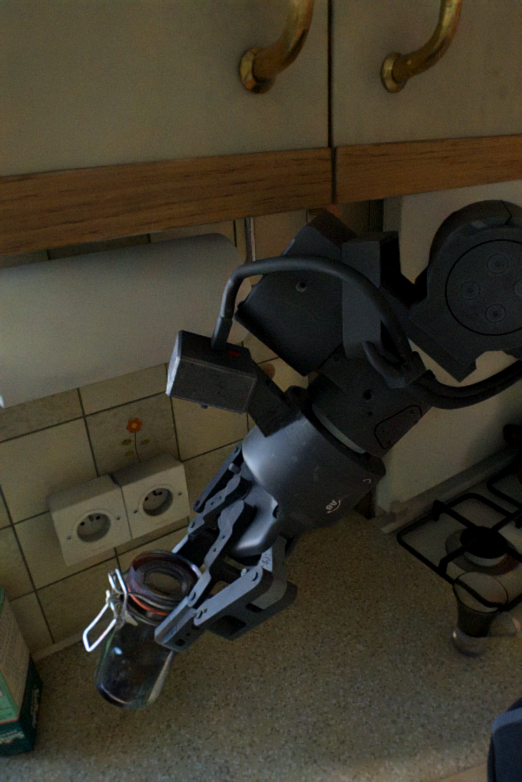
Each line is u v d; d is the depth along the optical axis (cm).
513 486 102.7
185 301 44.8
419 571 79.4
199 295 45.4
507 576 82.7
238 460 37.5
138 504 64.4
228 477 37.6
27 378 40.1
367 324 24.7
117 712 61.9
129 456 66.0
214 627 28.8
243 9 24.0
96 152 23.0
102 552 69.1
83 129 22.3
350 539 86.4
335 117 28.8
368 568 80.5
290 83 26.6
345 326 25.2
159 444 67.8
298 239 25.5
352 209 71.0
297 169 28.2
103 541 63.5
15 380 39.6
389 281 28.5
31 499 60.9
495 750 43.5
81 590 69.4
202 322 46.3
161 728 60.0
